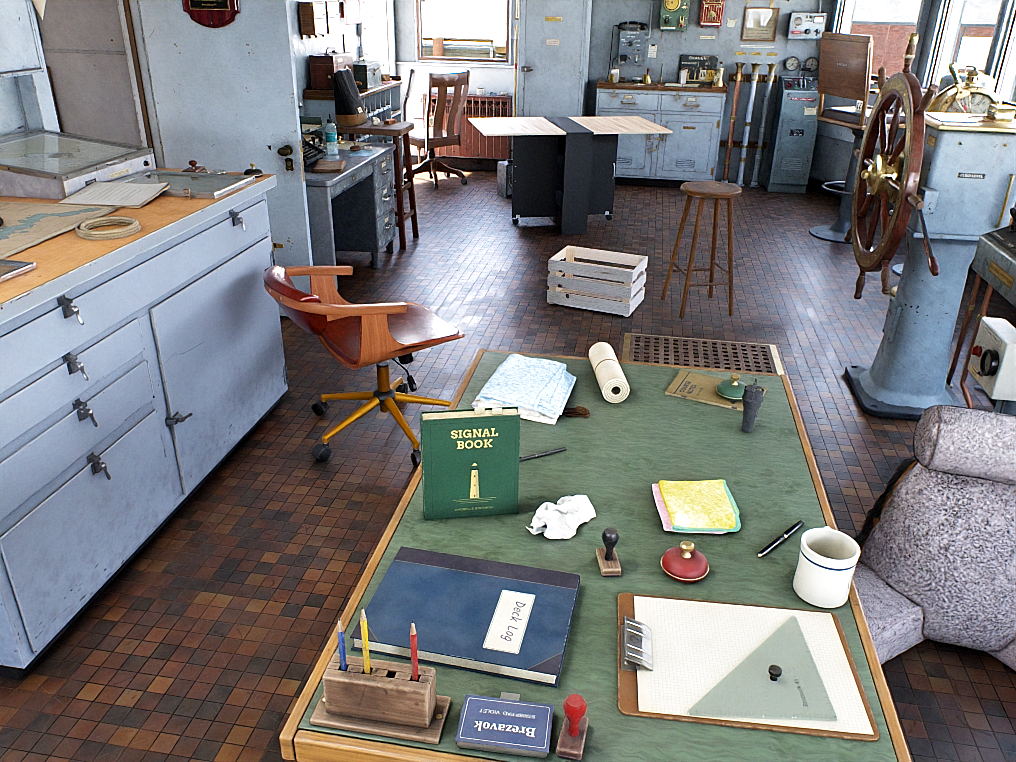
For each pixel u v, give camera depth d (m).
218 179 3.077
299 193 4.200
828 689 1.053
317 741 0.974
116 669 2.196
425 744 0.972
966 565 2.188
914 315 3.499
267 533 2.750
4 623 2.050
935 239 3.314
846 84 5.662
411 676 0.981
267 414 3.507
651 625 1.154
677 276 5.300
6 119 3.229
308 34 5.766
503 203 7.016
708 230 6.334
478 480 1.360
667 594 1.221
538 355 2.010
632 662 1.090
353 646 1.111
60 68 4.239
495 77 7.882
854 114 5.725
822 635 1.142
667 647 1.116
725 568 1.278
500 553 1.303
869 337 4.412
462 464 1.342
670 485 1.446
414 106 8.133
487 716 0.993
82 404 2.213
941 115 3.307
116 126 4.323
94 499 2.321
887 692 1.057
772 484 1.499
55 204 2.687
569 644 1.124
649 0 7.376
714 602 1.202
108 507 2.388
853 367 3.964
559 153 6.605
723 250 5.851
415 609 1.150
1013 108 3.155
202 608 2.415
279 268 3.071
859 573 2.356
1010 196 3.163
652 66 7.606
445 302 4.791
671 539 1.343
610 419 1.715
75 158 2.959
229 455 3.200
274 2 3.817
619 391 1.777
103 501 2.363
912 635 2.251
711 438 1.649
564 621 1.133
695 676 1.069
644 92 7.322
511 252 5.720
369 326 2.887
